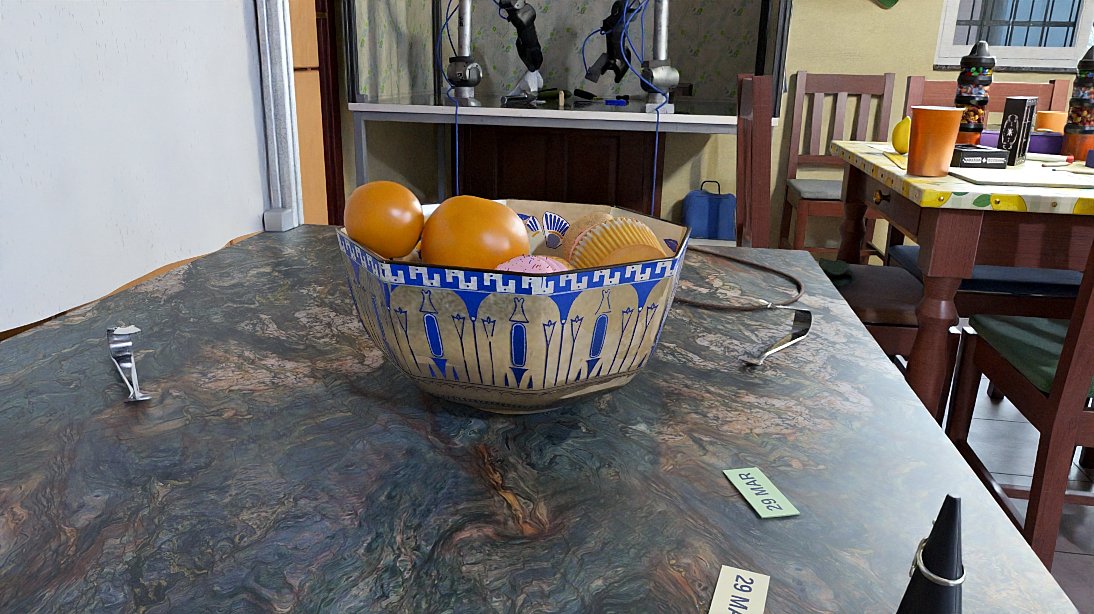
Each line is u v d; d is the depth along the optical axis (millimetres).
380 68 2868
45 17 671
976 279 1896
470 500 426
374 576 362
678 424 521
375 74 2811
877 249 3420
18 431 490
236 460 461
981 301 1905
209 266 877
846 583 365
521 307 436
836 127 3473
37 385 557
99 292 756
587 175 3788
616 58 2715
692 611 343
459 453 476
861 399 567
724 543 393
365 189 489
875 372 618
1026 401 1377
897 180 1456
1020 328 1526
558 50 3322
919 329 1429
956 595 323
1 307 658
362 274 492
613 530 401
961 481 457
